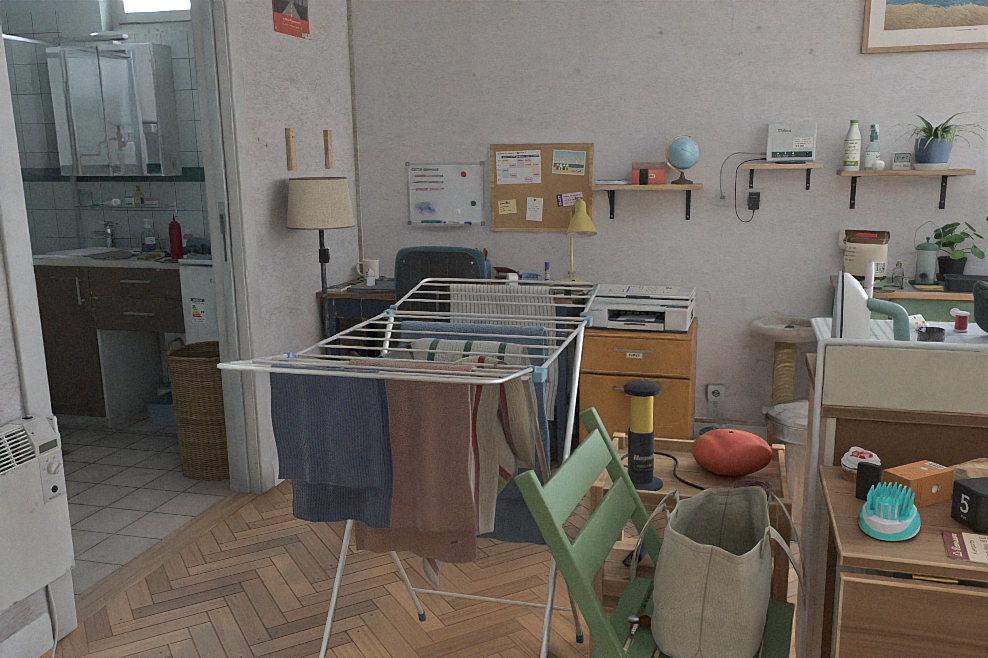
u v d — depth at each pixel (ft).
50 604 7.946
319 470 4.985
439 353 6.160
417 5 12.999
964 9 11.118
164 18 14.408
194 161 14.493
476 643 7.907
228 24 10.202
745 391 12.875
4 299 7.332
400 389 5.245
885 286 10.868
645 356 11.568
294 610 8.522
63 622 8.078
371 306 12.432
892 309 5.498
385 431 4.943
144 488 11.660
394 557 7.511
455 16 12.882
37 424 7.382
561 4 12.447
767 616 5.444
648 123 12.462
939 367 5.284
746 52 11.931
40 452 7.334
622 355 11.649
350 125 13.554
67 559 7.691
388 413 4.919
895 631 4.206
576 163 12.804
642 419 6.451
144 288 13.477
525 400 5.588
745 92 12.037
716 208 12.452
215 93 10.348
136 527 10.446
